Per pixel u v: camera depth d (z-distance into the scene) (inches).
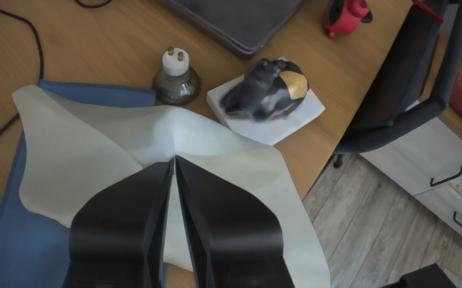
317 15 14.42
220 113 10.06
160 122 5.41
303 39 13.37
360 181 42.71
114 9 11.89
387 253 37.99
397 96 11.73
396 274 36.60
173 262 6.75
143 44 11.36
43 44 10.28
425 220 41.76
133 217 2.62
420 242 39.75
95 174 7.73
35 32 10.29
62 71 9.97
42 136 8.41
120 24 11.58
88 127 8.51
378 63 13.83
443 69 11.10
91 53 10.63
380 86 13.56
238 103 8.92
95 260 2.25
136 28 11.65
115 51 10.92
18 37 10.14
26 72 9.54
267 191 8.31
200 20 11.58
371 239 38.63
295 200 8.26
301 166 10.42
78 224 2.30
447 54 11.80
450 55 11.61
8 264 6.62
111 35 11.22
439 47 31.76
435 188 34.61
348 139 12.07
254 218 2.86
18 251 6.80
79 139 8.44
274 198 8.22
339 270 35.64
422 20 16.70
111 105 9.60
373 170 44.08
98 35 11.09
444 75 10.79
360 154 40.22
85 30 11.06
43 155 8.14
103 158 8.22
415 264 37.83
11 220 7.10
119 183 3.46
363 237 38.56
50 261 6.88
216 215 2.89
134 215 2.67
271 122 10.31
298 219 7.94
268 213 2.97
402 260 37.82
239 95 8.64
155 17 12.14
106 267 2.24
